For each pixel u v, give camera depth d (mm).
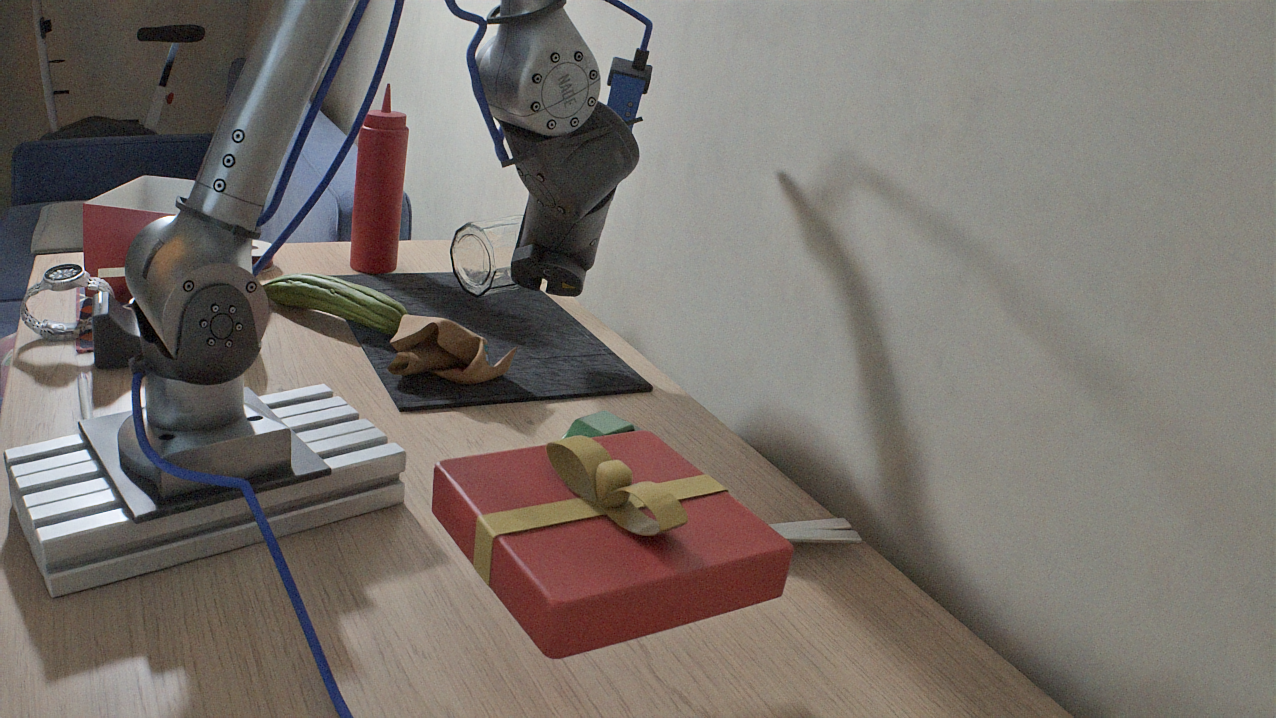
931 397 685
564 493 517
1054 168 575
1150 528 530
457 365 874
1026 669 616
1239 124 458
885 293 718
